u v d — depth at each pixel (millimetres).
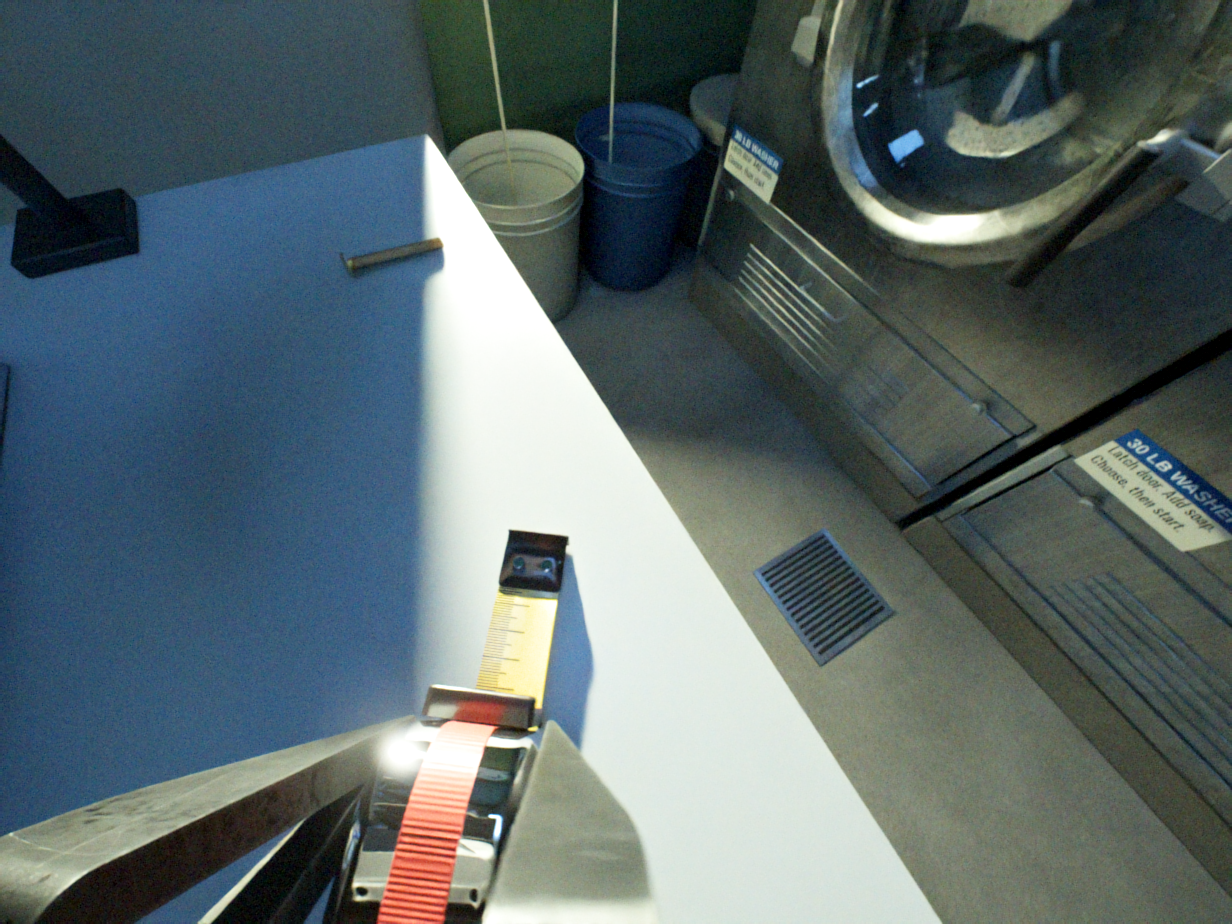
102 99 359
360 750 103
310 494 216
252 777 83
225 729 169
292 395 244
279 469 222
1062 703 819
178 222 311
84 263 284
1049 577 731
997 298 640
